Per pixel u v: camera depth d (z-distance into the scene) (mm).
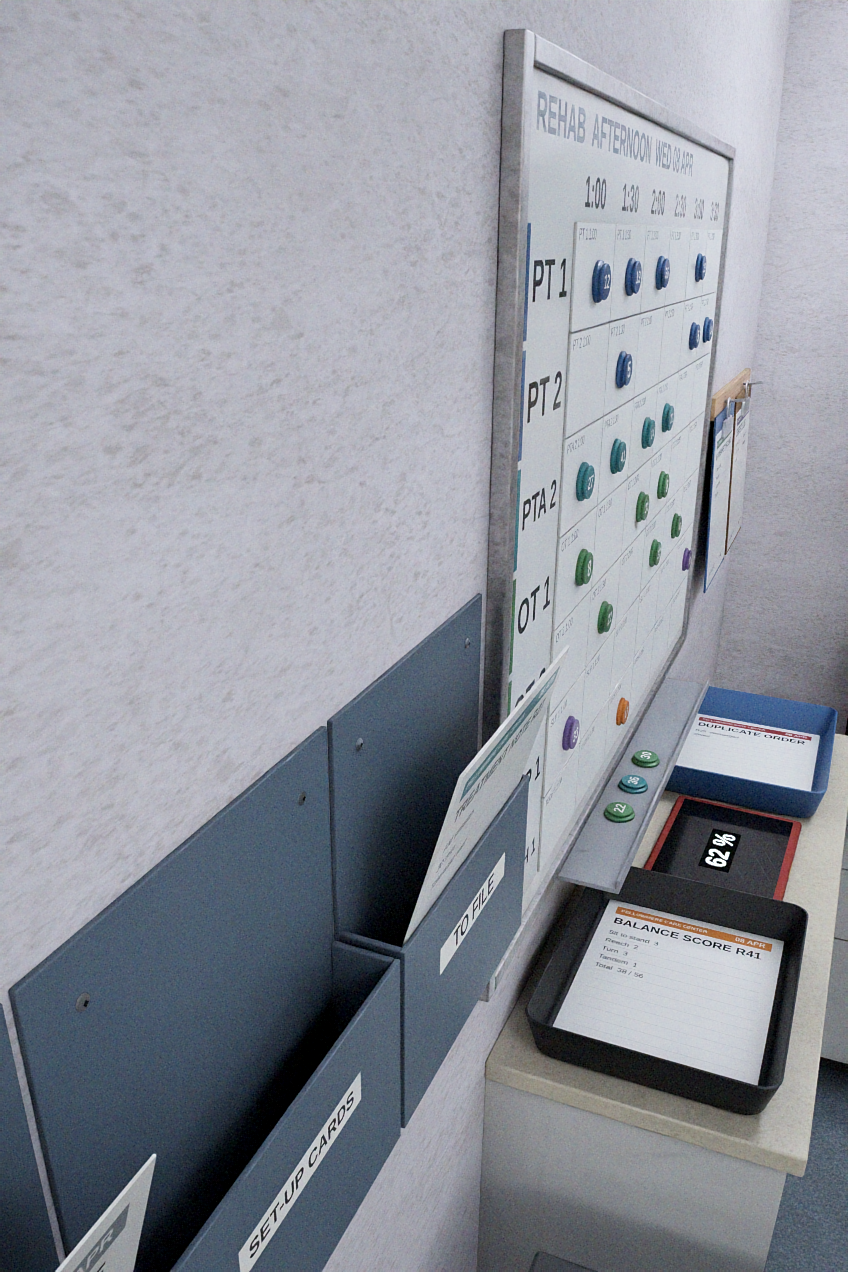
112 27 347
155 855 454
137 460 401
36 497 354
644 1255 1067
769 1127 972
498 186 704
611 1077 1033
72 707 388
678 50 1148
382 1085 629
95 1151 438
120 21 350
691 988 1145
